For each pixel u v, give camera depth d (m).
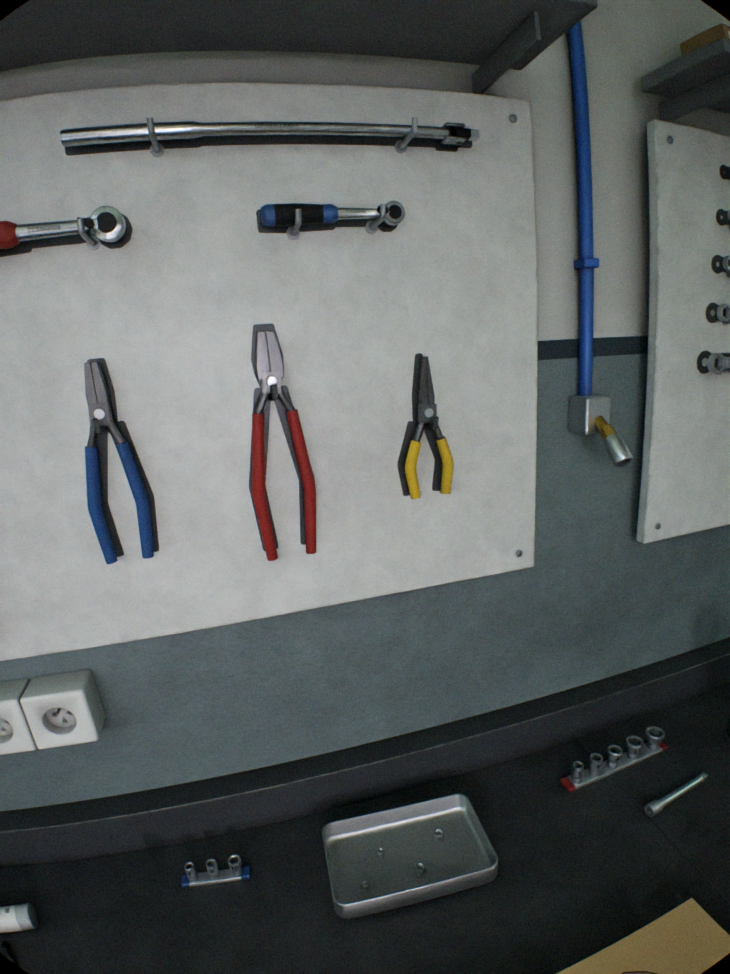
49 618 0.538
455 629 0.721
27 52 0.389
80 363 0.488
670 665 0.835
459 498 0.631
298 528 0.587
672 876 0.538
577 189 0.610
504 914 0.527
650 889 0.528
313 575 0.606
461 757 0.733
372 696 0.713
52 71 0.439
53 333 0.474
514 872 0.579
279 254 0.511
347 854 0.614
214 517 0.559
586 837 0.613
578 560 0.748
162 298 0.493
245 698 0.663
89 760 0.628
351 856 0.611
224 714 0.661
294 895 0.571
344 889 0.567
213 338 0.514
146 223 0.472
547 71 0.563
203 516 0.556
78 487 0.515
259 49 0.464
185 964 0.484
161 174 0.464
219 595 0.582
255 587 0.591
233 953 0.500
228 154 0.475
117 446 0.493
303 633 0.661
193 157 0.468
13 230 0.415
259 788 0.659
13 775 0.606
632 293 0.665
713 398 0.699
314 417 0.560
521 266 0.579
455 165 0.532
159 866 0.612
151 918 0.539
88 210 0.455
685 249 0.630
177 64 0.469
